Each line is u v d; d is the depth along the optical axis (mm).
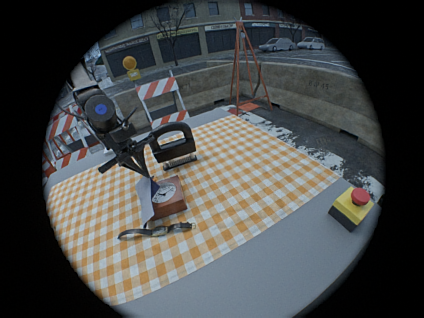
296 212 355
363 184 1374
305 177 431
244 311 228
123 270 305
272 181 440
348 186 381
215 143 644
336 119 2126
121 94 2943
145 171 402
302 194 389
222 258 305
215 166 529
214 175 495
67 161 1899
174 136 751
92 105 282
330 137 2060
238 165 515
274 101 3114
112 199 480
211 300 249
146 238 361
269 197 400
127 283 283
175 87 2244
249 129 692
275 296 238
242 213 376
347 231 294
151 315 235
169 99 3421
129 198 473
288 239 311
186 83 3407
